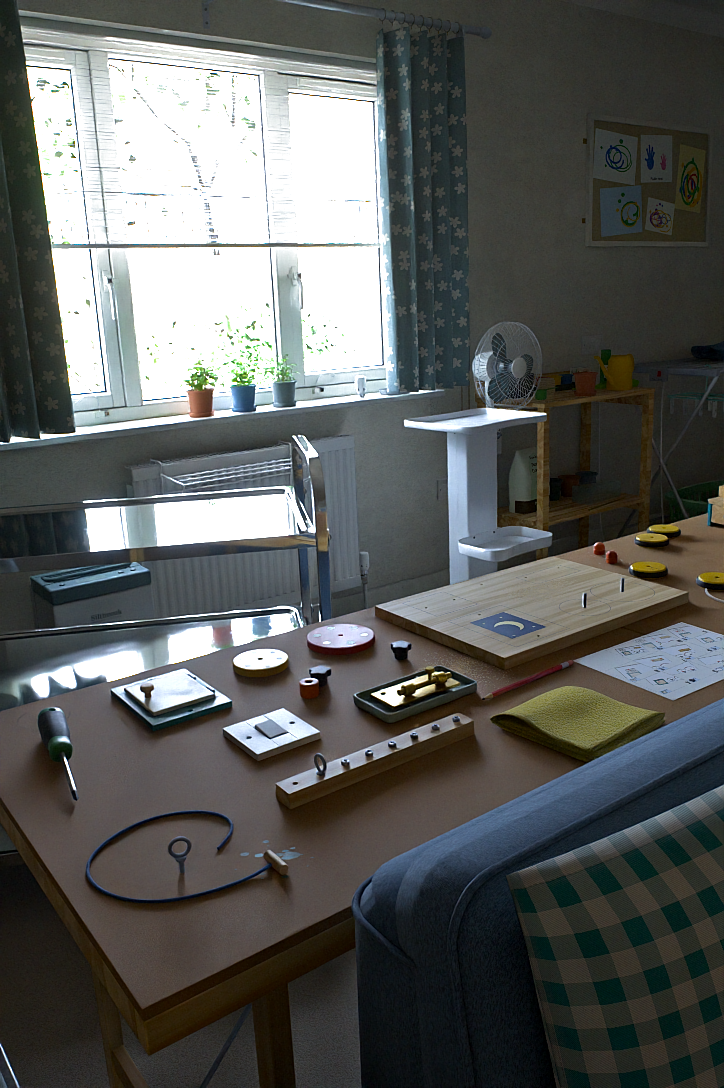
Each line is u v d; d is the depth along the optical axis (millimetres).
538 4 3686
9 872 2087
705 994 582
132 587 2660
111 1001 1302
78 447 2918
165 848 871
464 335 3613
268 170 3282
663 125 4235
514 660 1261
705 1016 580
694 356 4494
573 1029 572
